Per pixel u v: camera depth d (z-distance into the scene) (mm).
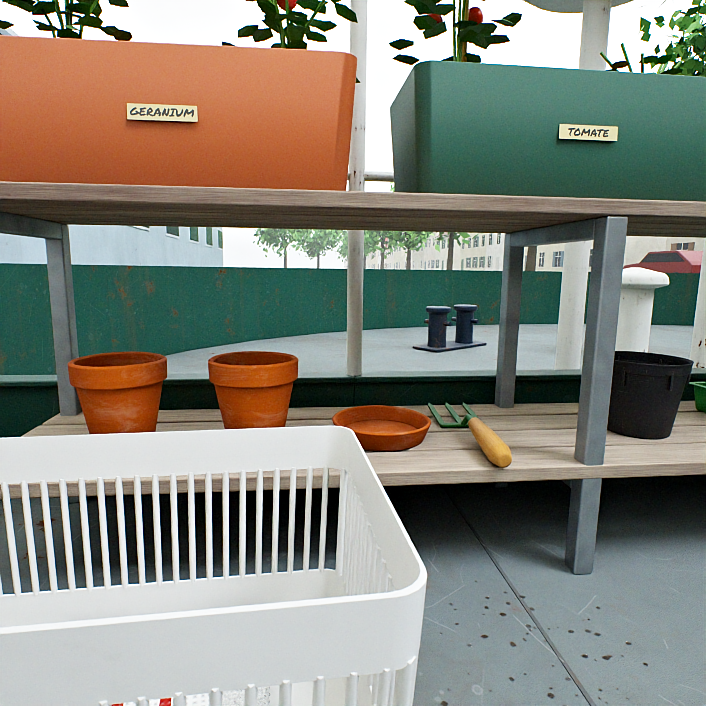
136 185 548
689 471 681
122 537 534
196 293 2551
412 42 680
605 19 1335
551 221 690
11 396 906
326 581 577
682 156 672
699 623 597
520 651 551
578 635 576
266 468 552
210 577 555
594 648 556
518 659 539
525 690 499
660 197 682
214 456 541
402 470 639
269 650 262
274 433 548
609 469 667
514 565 712
